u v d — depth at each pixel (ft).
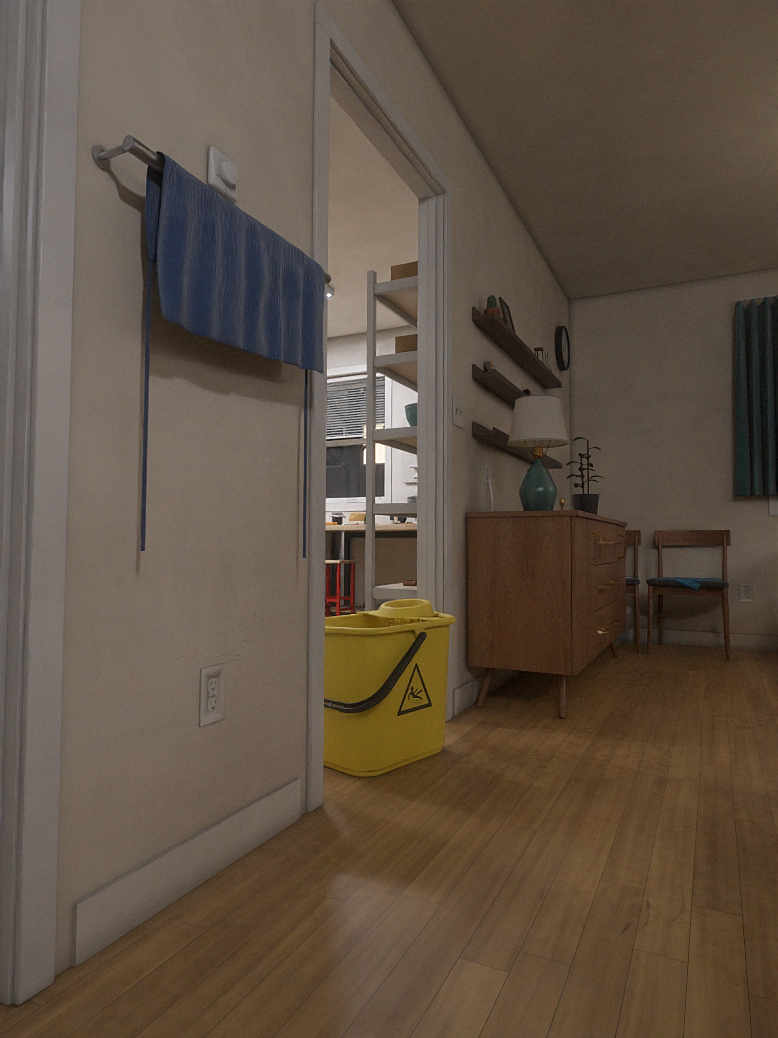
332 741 6.357
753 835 4.980
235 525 4.640
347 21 6.215
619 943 3.624
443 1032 2.958
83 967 3.397
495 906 3.988
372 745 6.168
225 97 4.618
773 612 13.655
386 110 6.842
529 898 4.080
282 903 4.009
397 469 17.672
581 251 13.148
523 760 6.679
